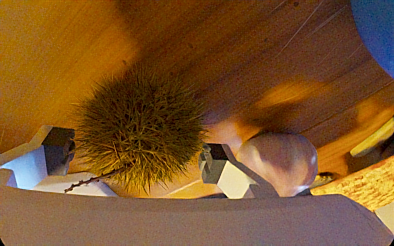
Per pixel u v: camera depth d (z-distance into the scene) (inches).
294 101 4.94
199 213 2.39
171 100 3.36
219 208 2.54
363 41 2.88
